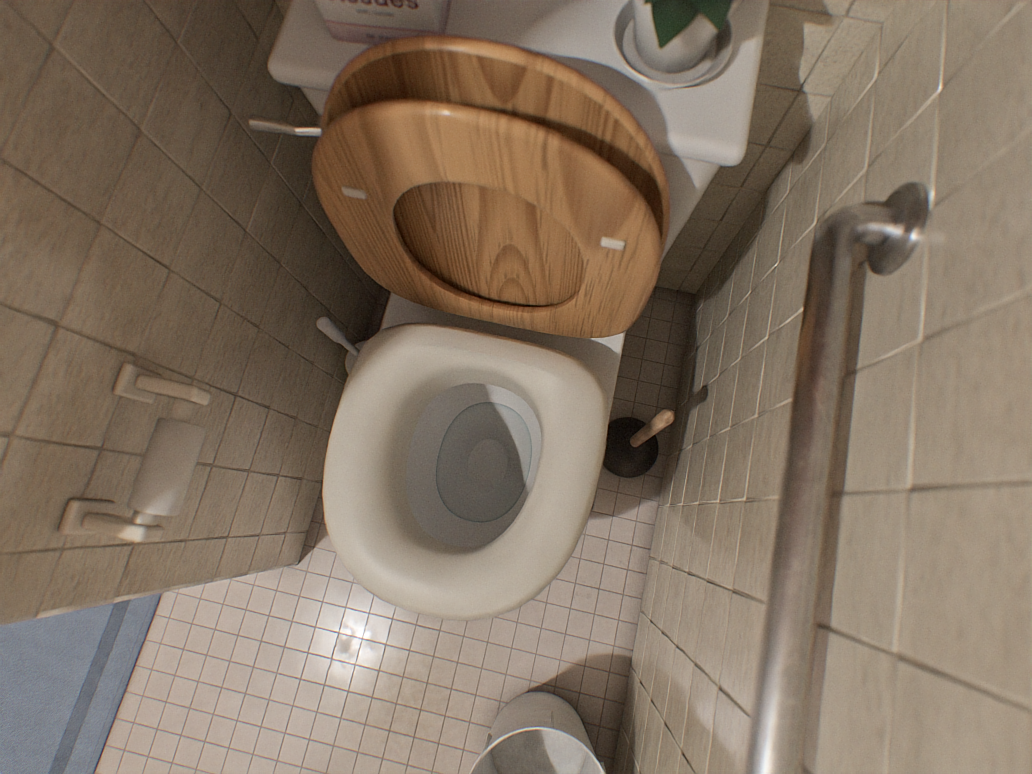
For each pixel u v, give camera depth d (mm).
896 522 404
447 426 1062
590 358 909
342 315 1195
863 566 432
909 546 384
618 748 1133
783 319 719
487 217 661
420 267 764
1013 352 329
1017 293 336
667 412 868
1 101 460
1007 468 315
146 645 1211
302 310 1022
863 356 500
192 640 1212
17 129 477
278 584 1234
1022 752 271
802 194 749
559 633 1203
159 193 641
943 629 337
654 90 556
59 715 1176
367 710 1176
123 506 688
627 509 1257
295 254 957
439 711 1174
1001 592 302
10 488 539
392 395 801
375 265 766
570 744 1154
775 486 632
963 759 303
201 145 689
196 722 1177
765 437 694
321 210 1013
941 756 318
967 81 432
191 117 664
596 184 496
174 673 1198
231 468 907
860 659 411
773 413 684
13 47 460
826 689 446
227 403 855
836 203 631
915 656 356
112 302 609
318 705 1180
